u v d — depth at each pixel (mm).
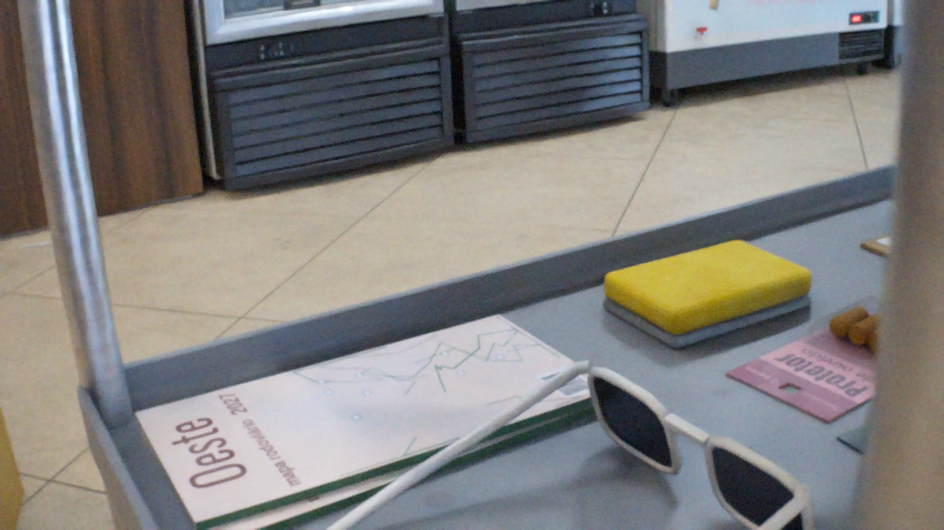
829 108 3368
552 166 2793
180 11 2507
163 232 2423
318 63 2637
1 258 2309
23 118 2372
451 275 2075
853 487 428
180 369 543
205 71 2557
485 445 474
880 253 687
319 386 525
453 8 2842
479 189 2621
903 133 61
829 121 3192
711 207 2409
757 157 2808
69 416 1568
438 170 2806
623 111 3189
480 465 467
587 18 3095
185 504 425
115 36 2438
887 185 821
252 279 2103
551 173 2729
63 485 1375
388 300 600
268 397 516
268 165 2642
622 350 572
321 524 427
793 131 3077
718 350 565
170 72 2542
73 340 495
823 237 727
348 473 446
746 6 3403
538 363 540
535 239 2252
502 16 2955
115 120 2501
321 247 2267
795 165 2721
